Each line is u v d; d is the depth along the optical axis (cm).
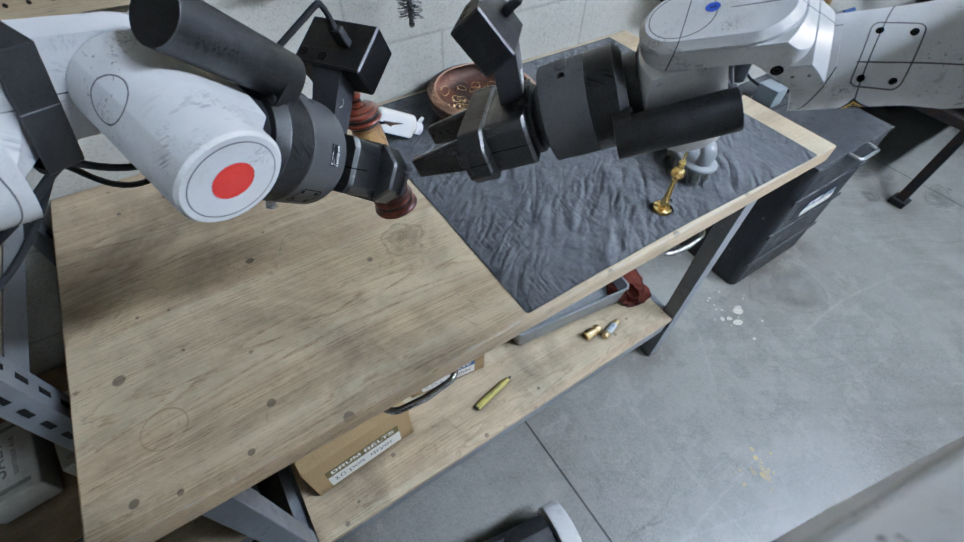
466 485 134.0
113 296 64.2
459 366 62.4
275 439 52.5
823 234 205.3
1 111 23.0
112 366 57.5
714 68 35.1
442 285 67.3
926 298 184.0
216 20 24.3
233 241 71.4
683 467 139.2
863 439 146.5
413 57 95.6
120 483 49.1
